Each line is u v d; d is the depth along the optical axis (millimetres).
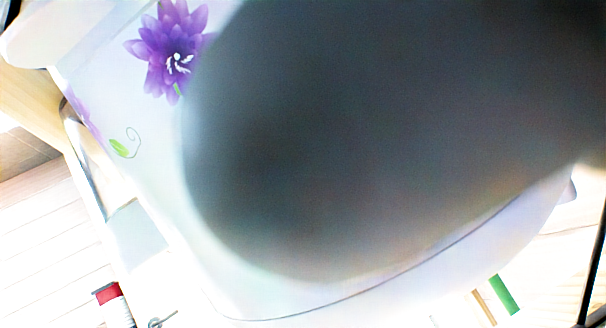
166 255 329
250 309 162
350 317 146
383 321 149
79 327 2021
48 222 2136
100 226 1947
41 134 357
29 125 338
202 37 125
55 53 133
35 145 2031
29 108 320
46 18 108
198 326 1870
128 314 1965
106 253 2118
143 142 148
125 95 141
